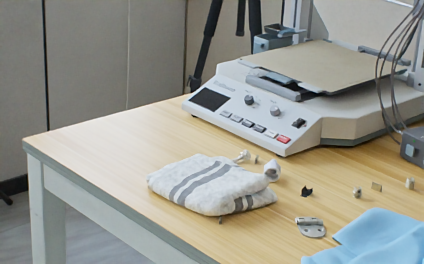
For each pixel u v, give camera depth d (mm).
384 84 1688
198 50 3180
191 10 3154
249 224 1261
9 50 2692
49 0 2734
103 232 2677
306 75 1619
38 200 1537
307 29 1861
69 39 2841
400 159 1514
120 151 1485
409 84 1682
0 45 2662
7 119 2774
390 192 1386
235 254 1178
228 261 1160
